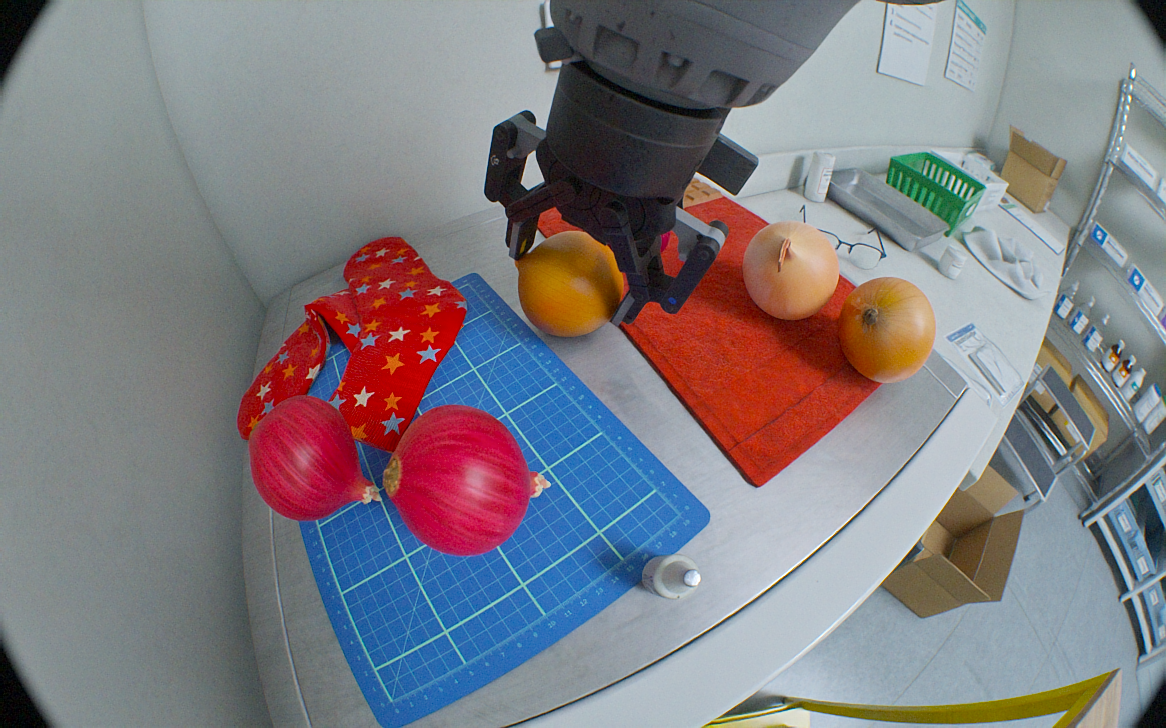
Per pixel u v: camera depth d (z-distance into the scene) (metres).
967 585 0.613
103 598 0.062
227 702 0.107
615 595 0.181
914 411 0.239
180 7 0.119
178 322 0.221
